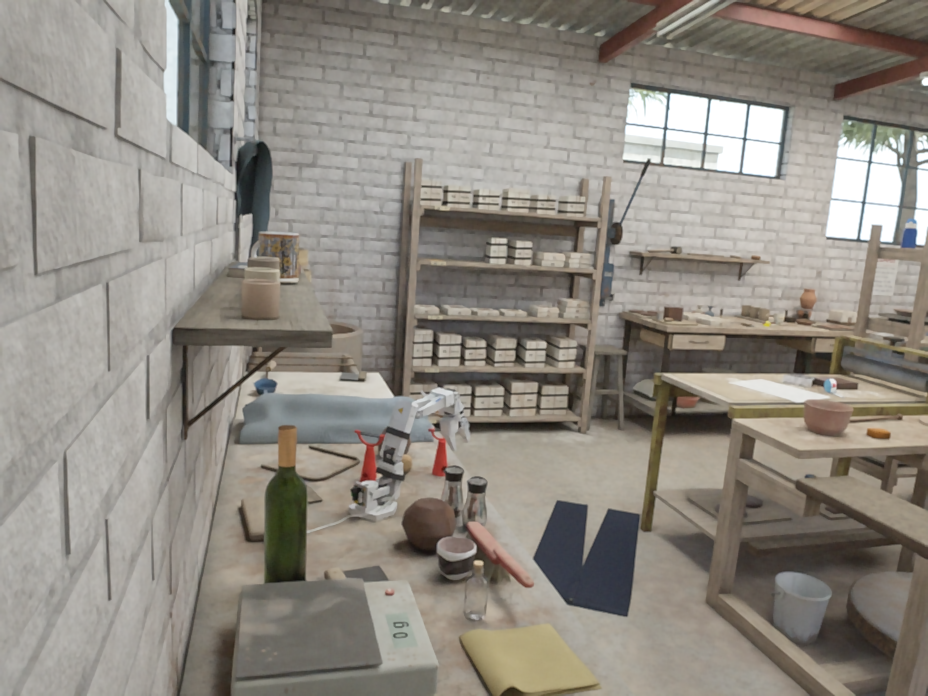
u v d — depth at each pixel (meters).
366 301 4.841
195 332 0.855
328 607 1.045
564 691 0.998
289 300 1.179
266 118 4.447
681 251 5.250
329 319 4.797
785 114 5.517
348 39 4.487
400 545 1.427
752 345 5.759
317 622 1.004
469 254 4.972
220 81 1.950
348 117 4.577
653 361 5.537
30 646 0.364
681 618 2.637
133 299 0.613
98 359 0.493
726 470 2.669
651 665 2.330
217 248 1.508
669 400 5.203
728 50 5.182
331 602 1.059
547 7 4.538
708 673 2.302
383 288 4.859
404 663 0.940
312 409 2.082
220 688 0.954
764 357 5.813
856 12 4.300
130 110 0.575
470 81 4.741
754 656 2.412
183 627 1.010
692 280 5.490
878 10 4.234
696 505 3.213
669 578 2.949
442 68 4.680
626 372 5.493
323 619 1.012
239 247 2.471
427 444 2.094
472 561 1.301
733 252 5.547
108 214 0.512
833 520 3.129
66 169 0.403
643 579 2.927
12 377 0.327
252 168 2.277
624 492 3.920
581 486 3.971
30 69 0.339
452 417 1.742
